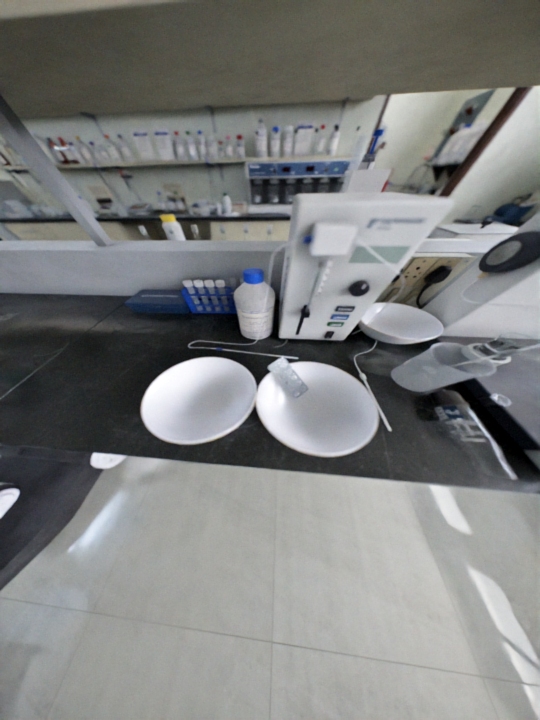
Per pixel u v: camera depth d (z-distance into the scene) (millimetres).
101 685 491
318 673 498
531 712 457
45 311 489
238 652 522
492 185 1582
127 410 271
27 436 246
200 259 415
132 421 258
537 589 592
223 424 227
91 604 586
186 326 427
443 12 149
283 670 502
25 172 1714
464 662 506
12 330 427
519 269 232
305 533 696
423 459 217
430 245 394
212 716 460
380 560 643
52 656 523
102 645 534
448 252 359
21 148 292
